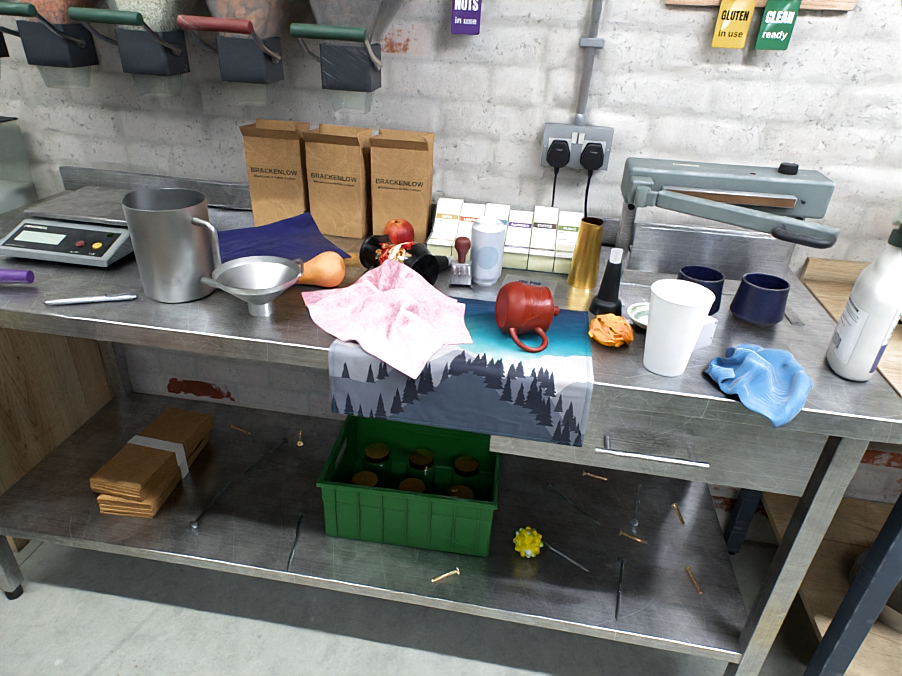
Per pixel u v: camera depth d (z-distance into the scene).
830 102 1.264
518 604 1.295
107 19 1.026
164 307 1.073
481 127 1.392
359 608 1.571
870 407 0.899
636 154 1.369
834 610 1.352
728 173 1.100
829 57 1.225
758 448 0.944
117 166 1.596
